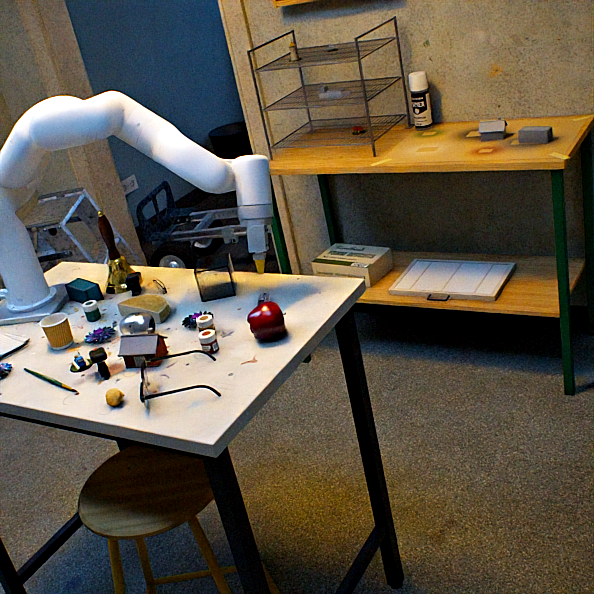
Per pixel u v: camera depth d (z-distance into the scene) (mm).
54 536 2232
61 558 2491
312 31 3015
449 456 2544
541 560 2097
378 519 2009
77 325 1838
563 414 2614
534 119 2723
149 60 4929
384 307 3468
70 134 1625
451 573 2120
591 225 2786
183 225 4439
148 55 4919
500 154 2474
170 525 1556
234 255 4440
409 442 2649
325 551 2286
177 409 1425
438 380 2938
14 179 1791
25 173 1790
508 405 2718
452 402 2799
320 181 3264
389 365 3098
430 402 2825
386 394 2926
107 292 1969
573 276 2769
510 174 2896
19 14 3716
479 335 3158
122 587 1675
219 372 1512
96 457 2948
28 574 2141
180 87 5194
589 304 2932
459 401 2795
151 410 1440
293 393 3060
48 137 1640
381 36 2889
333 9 2931
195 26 5284
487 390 2819
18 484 2897
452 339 3173
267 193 1665
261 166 1653
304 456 2698
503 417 2665
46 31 3682
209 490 1618
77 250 3093
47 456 3022
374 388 2977
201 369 1536
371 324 3418
